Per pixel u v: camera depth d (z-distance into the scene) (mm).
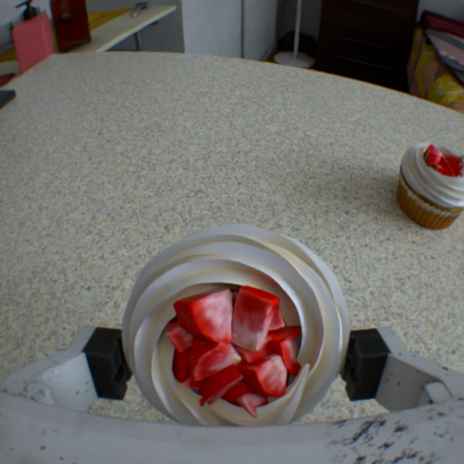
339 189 272
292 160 294
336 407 166
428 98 1285
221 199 264
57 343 186
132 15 867
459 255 230
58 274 219
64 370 81
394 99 379
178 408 88
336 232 244
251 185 274
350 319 201
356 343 95
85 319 198
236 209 257
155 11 905
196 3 1139
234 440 52
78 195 268
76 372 85
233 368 86
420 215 241
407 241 239
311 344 93
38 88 414
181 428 55
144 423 55
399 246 236
